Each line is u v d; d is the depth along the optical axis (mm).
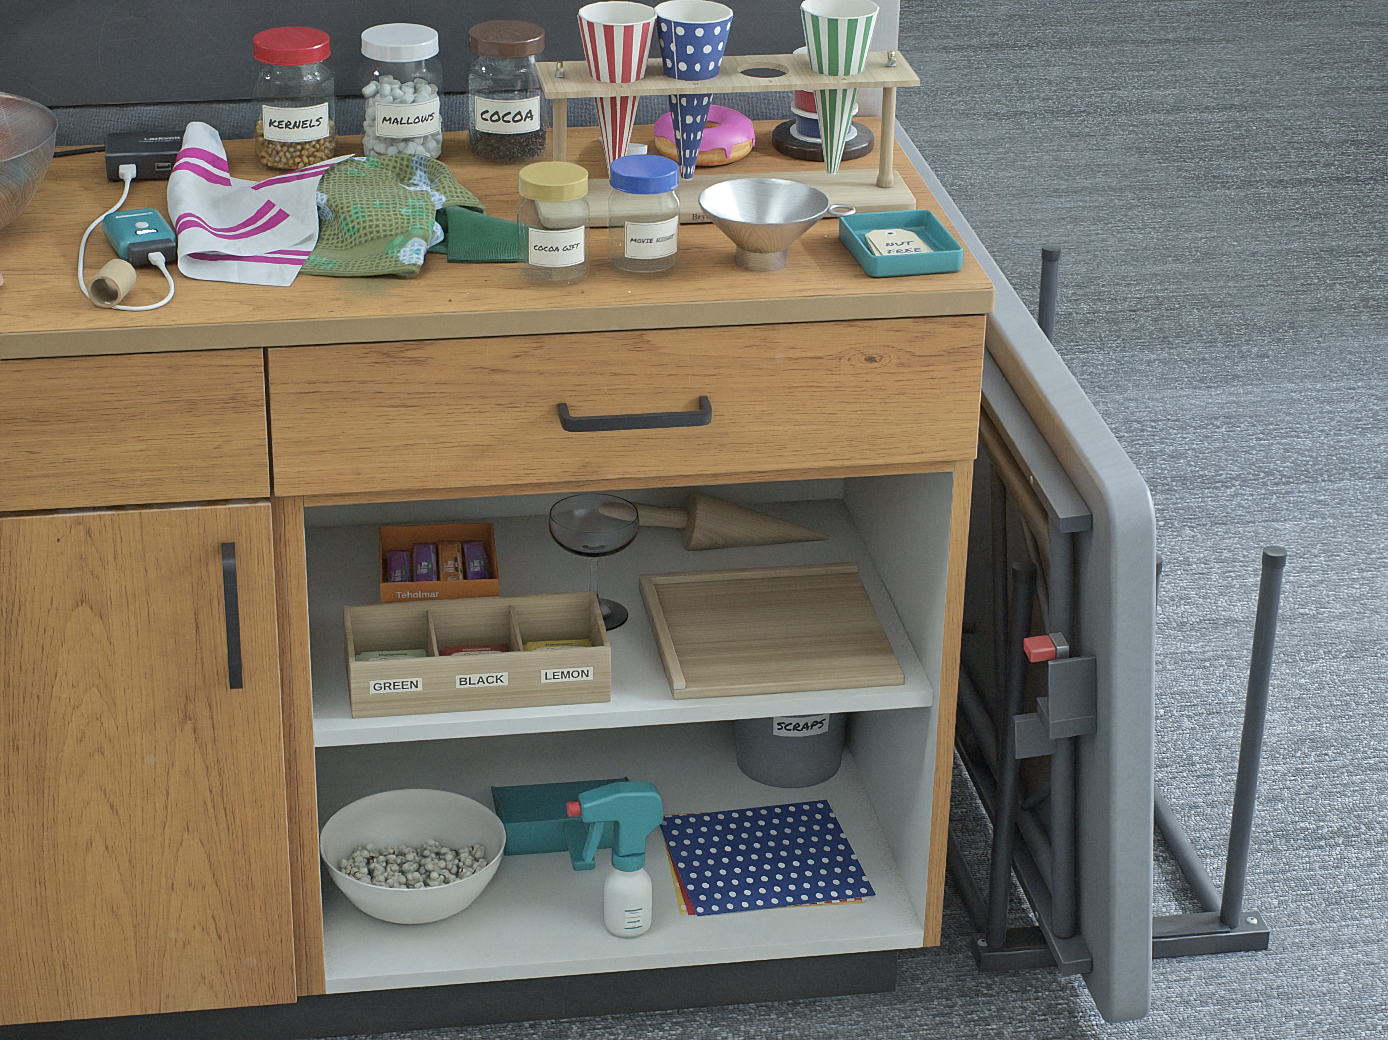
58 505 2615
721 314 2631
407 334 2591
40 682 2690
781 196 2726
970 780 3471
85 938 2821
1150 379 4527
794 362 2668
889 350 2678
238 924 2842
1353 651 3768
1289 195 5270
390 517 3196
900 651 2964
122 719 2721
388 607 2906
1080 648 2881
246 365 2584
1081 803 2962
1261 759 3525
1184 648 3767
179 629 2689
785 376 2673
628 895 2951
